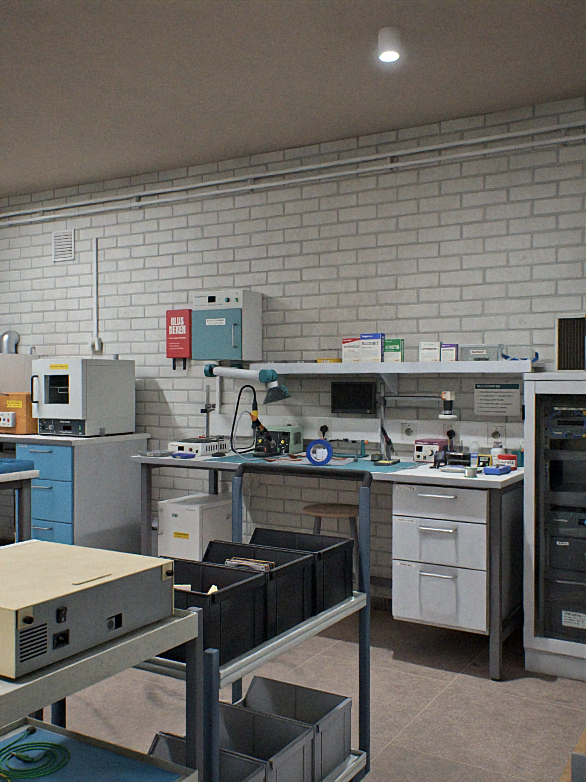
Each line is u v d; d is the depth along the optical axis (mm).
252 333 4321
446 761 2459
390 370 3741
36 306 5350
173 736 1909
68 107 3667
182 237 4698
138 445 4744
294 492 4323
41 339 5334
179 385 4726
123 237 4938
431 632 3699
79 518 4339
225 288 4544
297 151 4281
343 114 3754
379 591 4069
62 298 5226
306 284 4267
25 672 1162
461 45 2987
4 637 1151
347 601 2094
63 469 4328
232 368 3933
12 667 1143
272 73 3254
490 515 3103
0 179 4990
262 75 3276
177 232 4717
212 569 1826
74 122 3880
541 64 3170
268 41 2949
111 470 4548
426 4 2663
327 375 4207
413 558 3247
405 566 3266
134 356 4909
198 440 4186
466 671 3210
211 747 1531
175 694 2974
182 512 3978
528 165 3650
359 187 4095
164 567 1425
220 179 4481
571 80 3341
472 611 3122
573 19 2780
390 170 3971
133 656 1296
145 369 4862
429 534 3210
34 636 1175
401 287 3982
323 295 4215
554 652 3135
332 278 4183
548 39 2940
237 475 2350
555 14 2741
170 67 3195
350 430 4092
